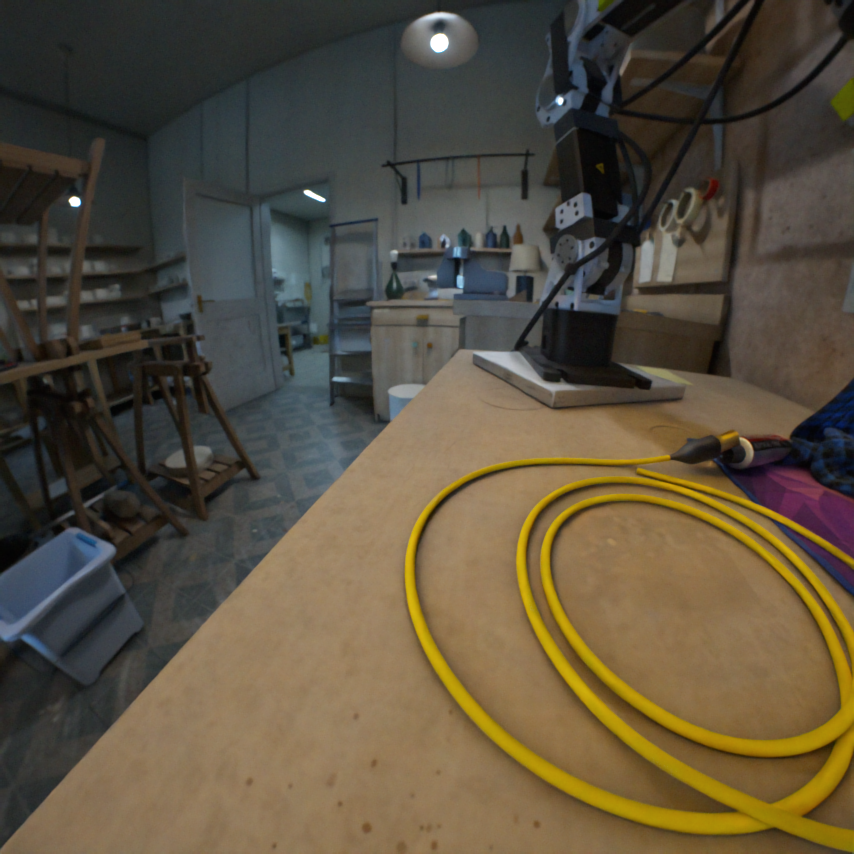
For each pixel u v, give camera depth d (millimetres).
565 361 351
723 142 412
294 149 2218
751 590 80
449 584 105
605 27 207
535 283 2168
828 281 253
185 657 70
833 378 257
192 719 54
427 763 51
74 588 506
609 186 280
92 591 555
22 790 263
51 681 476
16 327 547
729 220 432
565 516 131
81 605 519
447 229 2197
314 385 3395
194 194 1860
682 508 127
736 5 106
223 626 83
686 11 302
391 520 140
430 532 132
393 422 251
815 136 222
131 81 1622
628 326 576
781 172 296
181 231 2861
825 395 270
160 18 1152
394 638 84
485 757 51
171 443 1987
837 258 235
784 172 290
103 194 2278
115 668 568
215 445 1971
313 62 1840
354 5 1381
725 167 407
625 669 67
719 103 383
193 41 1432
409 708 64
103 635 568
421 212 2195
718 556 99
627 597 90
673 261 673
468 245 2082
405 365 2102
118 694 508
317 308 6820
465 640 83
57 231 1960
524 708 62
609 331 327
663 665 65
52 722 394
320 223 6033
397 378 2154
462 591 101
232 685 65
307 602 96
